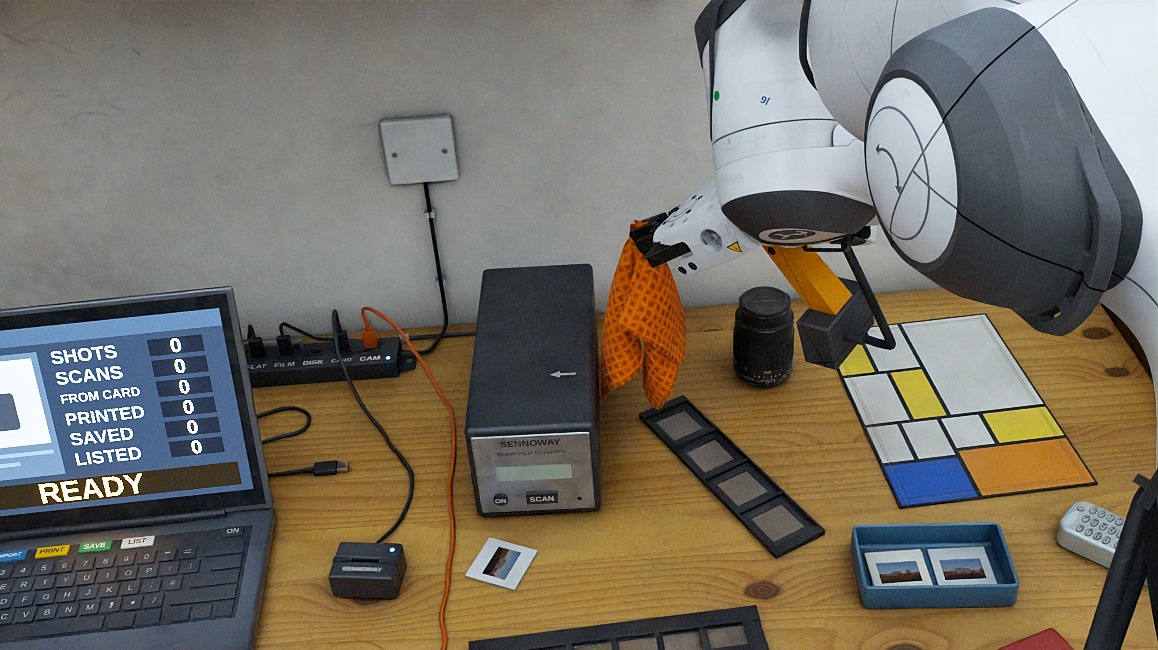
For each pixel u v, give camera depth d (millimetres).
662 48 1224
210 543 1124
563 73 1236
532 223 1341
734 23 798
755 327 1234
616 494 1164
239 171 1290
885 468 1164
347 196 1313
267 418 1294
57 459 1125
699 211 986
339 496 1188
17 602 1078
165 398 1113
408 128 1253
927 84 406
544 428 1079
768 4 748
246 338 1420
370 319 1410
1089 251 389
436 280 1368
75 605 1070
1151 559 455
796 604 1039
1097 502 1113
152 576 1093
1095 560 1051
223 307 1091
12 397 1104
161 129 1258
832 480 1159
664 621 1026
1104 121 386
